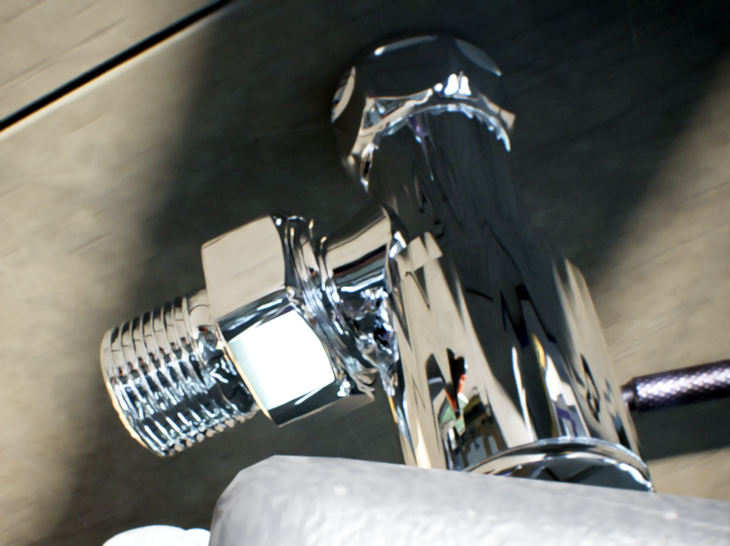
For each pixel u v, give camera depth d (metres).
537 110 0.310
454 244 0.266
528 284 0.258
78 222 0.314
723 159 0.325
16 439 0.353
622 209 0.331
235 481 0.068
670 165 0.325
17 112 0.293
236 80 0.296
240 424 0.360
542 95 0.308
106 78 0.292
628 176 0.325
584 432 0.243
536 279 0.259
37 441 0.354
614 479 0.244
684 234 0.338
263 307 0.275
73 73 0.289
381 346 0.267
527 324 0.253
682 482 0.397
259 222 0.283
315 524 0.065
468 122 0.284
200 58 0.291
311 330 0.275
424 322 0.258
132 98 0.295
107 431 0.355
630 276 0.345
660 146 0.321
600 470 0.242
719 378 0.362
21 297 0.325
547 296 0.257
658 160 0.323
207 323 0.284
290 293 0.274
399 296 0.264
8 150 0.299
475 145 0.281
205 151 0.306
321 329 0.277
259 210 0.318
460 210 0.272
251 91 0.298
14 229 0.313
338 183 0.316
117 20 0.282
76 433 0.354
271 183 0.314
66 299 0.327
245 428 0.361
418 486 0.066
